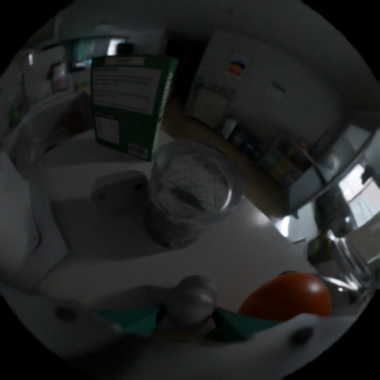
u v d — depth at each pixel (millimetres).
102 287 80
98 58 72
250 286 124
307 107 1179
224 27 884
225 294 112
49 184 114
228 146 2207
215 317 59
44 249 62
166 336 56
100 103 129
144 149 185
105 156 184
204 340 64
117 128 162
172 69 97
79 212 118
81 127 476
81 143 182
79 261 86
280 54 871
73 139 180
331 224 1548
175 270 120
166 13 629
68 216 108
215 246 153
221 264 138
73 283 66
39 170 106
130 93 117
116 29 1092
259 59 1194
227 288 118
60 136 393
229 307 100
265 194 1708
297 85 1075
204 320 55
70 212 112
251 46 1074
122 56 76
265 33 566
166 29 1468
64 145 164
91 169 160
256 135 2175
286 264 158
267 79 1380
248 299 69
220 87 1968
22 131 162
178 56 3969
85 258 92
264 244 175
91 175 155
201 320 54
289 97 1321
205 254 142
